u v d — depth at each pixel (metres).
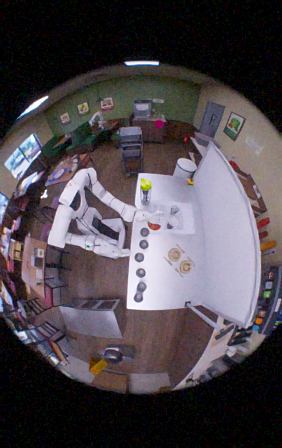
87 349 0.841
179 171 1.463
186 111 1.634
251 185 0.790
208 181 0.869
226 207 0.633
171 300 0.786
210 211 0.876
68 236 0.625
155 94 1.167
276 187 0.352
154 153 2.491
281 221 0.345
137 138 1.353
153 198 1.127
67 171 1.308
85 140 2.285
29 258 0.817
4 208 0.958
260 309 0.198
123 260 1.579
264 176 0.511
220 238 0.706
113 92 1.007
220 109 0.617
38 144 1.530
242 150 0.748
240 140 0.679
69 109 1.136
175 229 1.010
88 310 0.847
